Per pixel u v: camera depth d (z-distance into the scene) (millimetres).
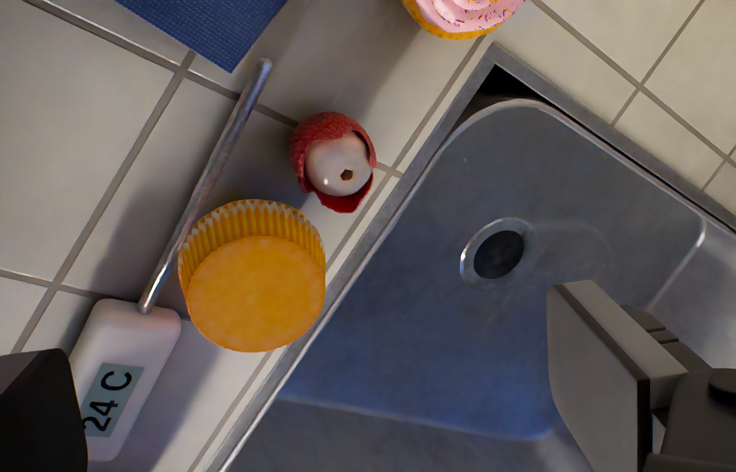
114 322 310
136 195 305
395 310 659
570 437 864
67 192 291
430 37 335
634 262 797
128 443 367
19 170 278
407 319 672
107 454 342
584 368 102
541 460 844
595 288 112
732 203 518
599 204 721
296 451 591
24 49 259
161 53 282
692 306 815
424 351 705
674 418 73
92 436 333
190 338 353
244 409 393
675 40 411
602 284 789
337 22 310
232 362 373
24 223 289
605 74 398
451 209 631
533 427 863
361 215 366
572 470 836
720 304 792
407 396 725
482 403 791
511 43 358
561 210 699
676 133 451
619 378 89
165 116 295
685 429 71
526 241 695
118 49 274
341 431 654
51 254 300
